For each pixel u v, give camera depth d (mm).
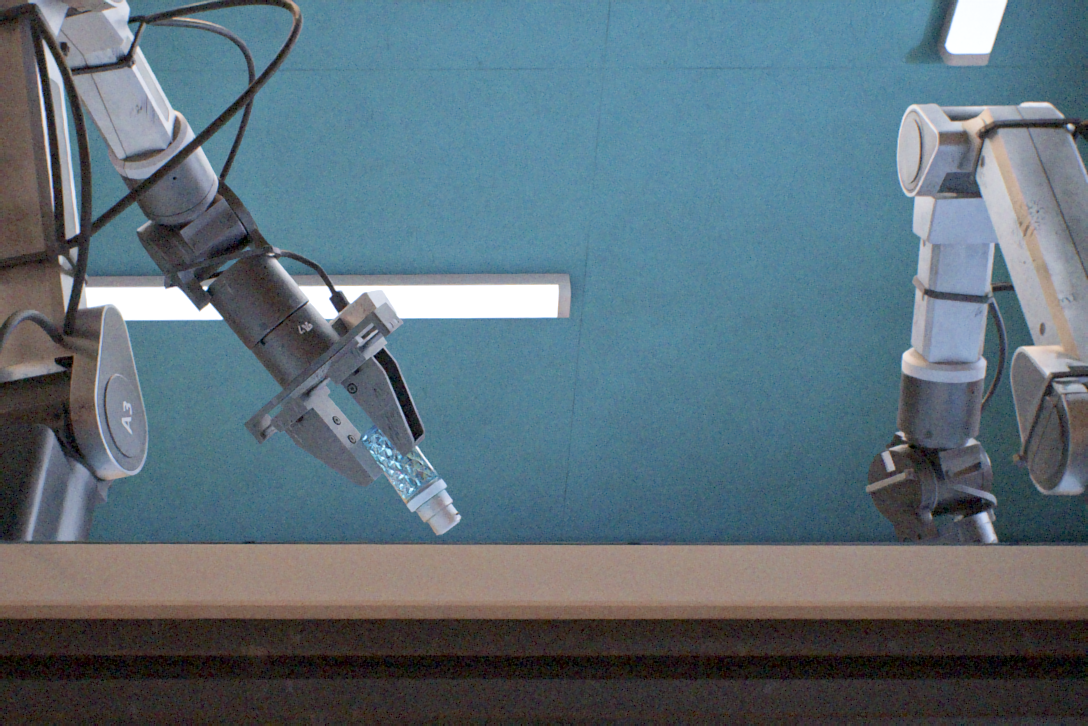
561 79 2346
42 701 561
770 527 3249
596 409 2945
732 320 2760
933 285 999
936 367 1012
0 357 727
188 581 590
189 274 1011
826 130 2429
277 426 1048
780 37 2292
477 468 3081
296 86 2349
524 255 2630
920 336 1020
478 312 2665
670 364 2849
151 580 590
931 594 593
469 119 2403
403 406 1037
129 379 746
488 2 2238
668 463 3077
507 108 2387
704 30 2280
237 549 602
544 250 2621
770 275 2674
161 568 594
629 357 2833
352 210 2546
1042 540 3299
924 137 936
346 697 565
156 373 2850
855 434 3014
